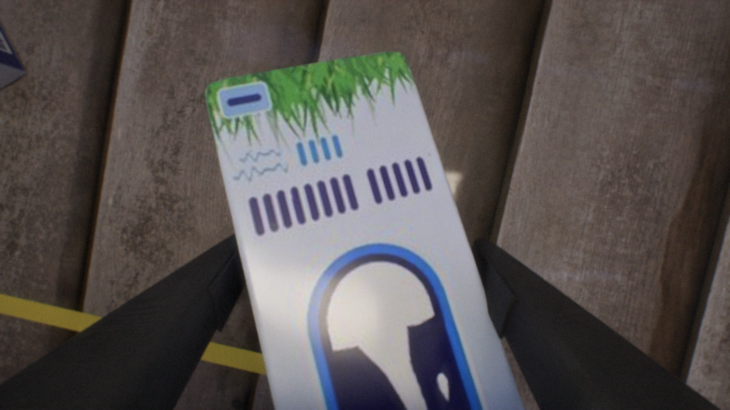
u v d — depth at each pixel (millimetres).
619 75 288
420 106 107
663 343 294
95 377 55
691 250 289
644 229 291
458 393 91
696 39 283
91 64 317
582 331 70
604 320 296
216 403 322
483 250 104
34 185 325
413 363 90
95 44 316
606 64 288
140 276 322
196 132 313
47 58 319
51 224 326
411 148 104
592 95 290
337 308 90
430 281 96
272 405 318
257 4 305
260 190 94
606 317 296
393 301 93
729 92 283
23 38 320
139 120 316
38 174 324
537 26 290
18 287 330
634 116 288
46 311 329
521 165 296
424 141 105
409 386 89
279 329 87
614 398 55
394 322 92
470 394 91
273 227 92
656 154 288
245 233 91
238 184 93
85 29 316
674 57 284
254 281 89
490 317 95
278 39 305
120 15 313
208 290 81
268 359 86
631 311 294
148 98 315
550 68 291
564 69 290
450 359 92
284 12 304
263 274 89
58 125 321
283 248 92
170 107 314
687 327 292
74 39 317
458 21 294
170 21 311
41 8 318
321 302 90
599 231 294
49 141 322
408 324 92
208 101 97
